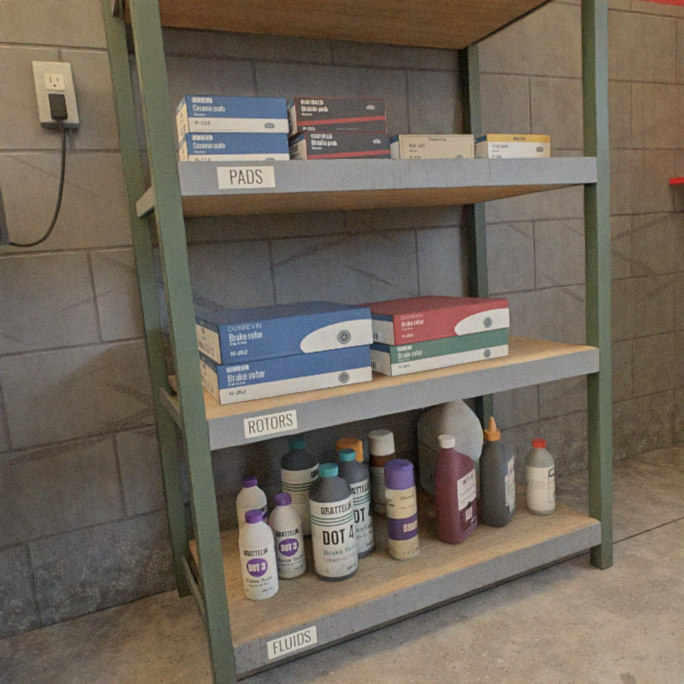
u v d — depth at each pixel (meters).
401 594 1.138
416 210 1.588
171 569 1.417
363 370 1.124
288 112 1.083
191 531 1.427
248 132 1.018
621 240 1.908
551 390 1.853
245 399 1.047
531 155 1.266
